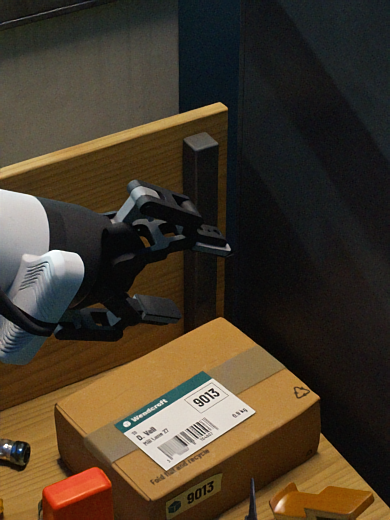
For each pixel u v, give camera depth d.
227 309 2.117
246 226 1.400
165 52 1.620
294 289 1.343
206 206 1.299
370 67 1.069
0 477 1.274
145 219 0.849
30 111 1.558
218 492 1.205
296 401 1.246
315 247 1.269
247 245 1.414
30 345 0.749
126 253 0.822
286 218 1.306
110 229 0.805
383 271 1.163
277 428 1.217
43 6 1.454
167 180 1.288
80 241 0.781
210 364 1.292
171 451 1.186
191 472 1.166
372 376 1.249
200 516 1.208
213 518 1.229
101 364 1.398
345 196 1.181
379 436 1.277
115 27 1.553
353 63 1.091
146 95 1.645
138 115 1.658
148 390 1.259
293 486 1.226
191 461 1.178
